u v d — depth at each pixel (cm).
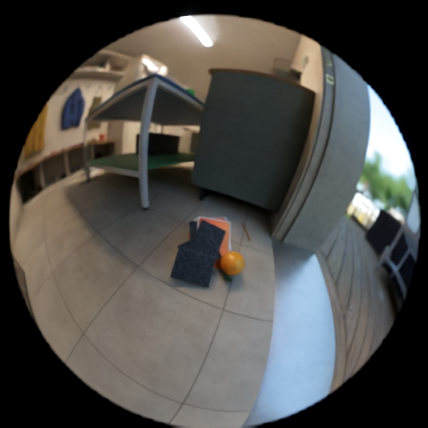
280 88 30.1
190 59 83.7
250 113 44.4
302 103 30.6
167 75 131.7
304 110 32.6
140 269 32.6
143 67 39.3
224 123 51.4
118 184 81.7
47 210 29.4
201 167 68.9
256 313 28.3
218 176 68.7
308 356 13.0
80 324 9.9
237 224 66.2
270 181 60.2
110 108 40.4
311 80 20.6
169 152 110.2
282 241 58.8
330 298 31.3
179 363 14.0
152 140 81.6
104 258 30.4
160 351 15.4
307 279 40.1
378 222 99.9
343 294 31.8
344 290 33.8
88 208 47.8
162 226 52.2
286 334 21.5
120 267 30.5
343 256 61.4
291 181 55.7
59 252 20.6
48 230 22.2
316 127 28.0
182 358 15.3
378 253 85.2
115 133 119.7
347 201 35.8
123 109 51.4
